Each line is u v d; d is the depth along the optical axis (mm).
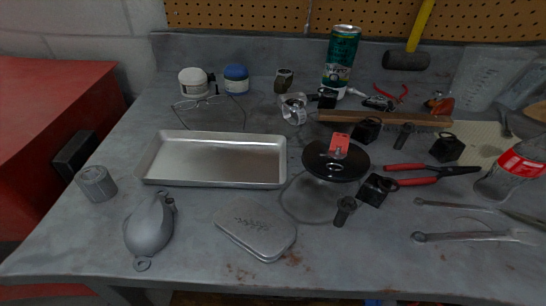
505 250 394
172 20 698
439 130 601
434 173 513
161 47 756
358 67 776
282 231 384
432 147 543
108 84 762
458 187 487
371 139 564
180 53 767
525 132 625
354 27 617
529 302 347
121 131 583
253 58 769
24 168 508
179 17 691
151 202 406
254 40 732
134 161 514
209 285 351
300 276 358
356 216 433
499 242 404
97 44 773
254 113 653
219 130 596
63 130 602
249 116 642
